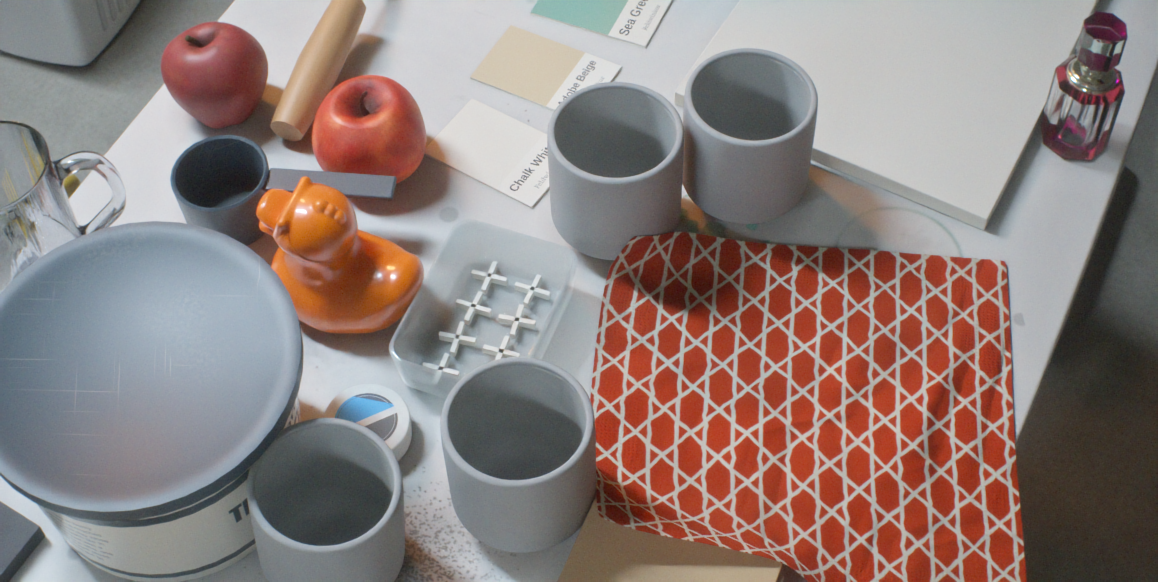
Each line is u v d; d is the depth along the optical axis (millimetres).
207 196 1086
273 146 1113
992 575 918
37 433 856
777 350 1008
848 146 1085
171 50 1088
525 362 900
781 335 1014
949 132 1090
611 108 1032
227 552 916
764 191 1020
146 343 888
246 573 932
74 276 915
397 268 996
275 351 883
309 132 1119
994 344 1007
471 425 930
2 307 901
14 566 930
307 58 1112
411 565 933
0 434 856
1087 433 1821
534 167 1094
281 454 887
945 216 1066
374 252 1006
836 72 1123
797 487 953
